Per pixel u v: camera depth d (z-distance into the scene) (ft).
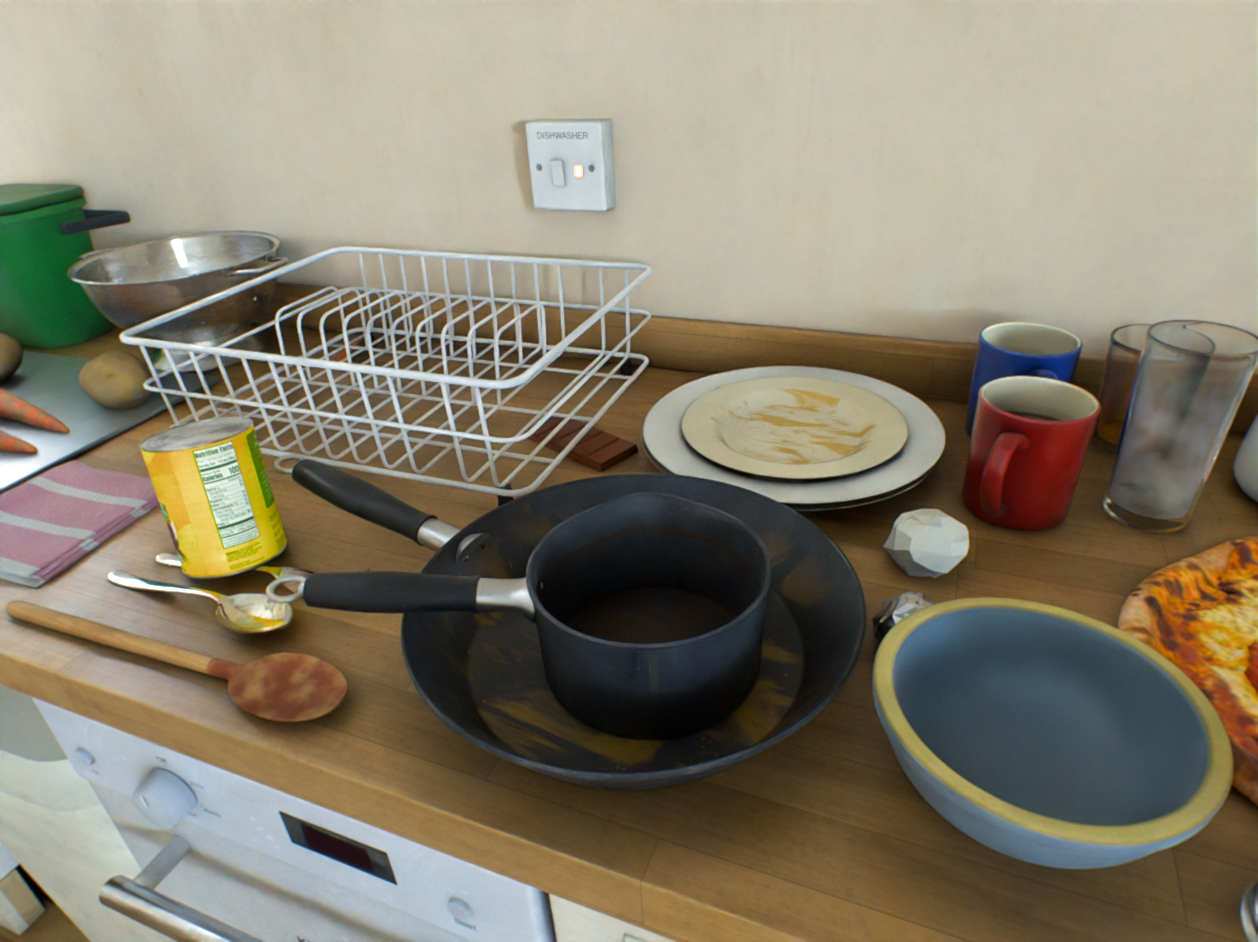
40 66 3.476
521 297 3.118
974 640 1.440
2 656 1.782
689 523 1.715
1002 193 2.313
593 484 1.988
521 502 1.925
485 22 2.641
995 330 2.350
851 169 2.435
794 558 1.783
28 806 2.740
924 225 2.435
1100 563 1.859
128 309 2.935
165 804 1.834
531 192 2.880
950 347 2.540
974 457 1.996
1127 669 1.320
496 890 1.552
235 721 1.570
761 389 2.551
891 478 2.055
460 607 1.534
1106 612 1.714
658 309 2.917
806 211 2.547
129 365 2.833
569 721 1.510
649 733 1.441
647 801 1.365
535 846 1.305
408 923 1.824
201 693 1.641
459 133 2.874
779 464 2.133
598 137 2.586
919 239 2.460
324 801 1.521
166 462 1.808
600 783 1.283
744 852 1.274
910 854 1.257
